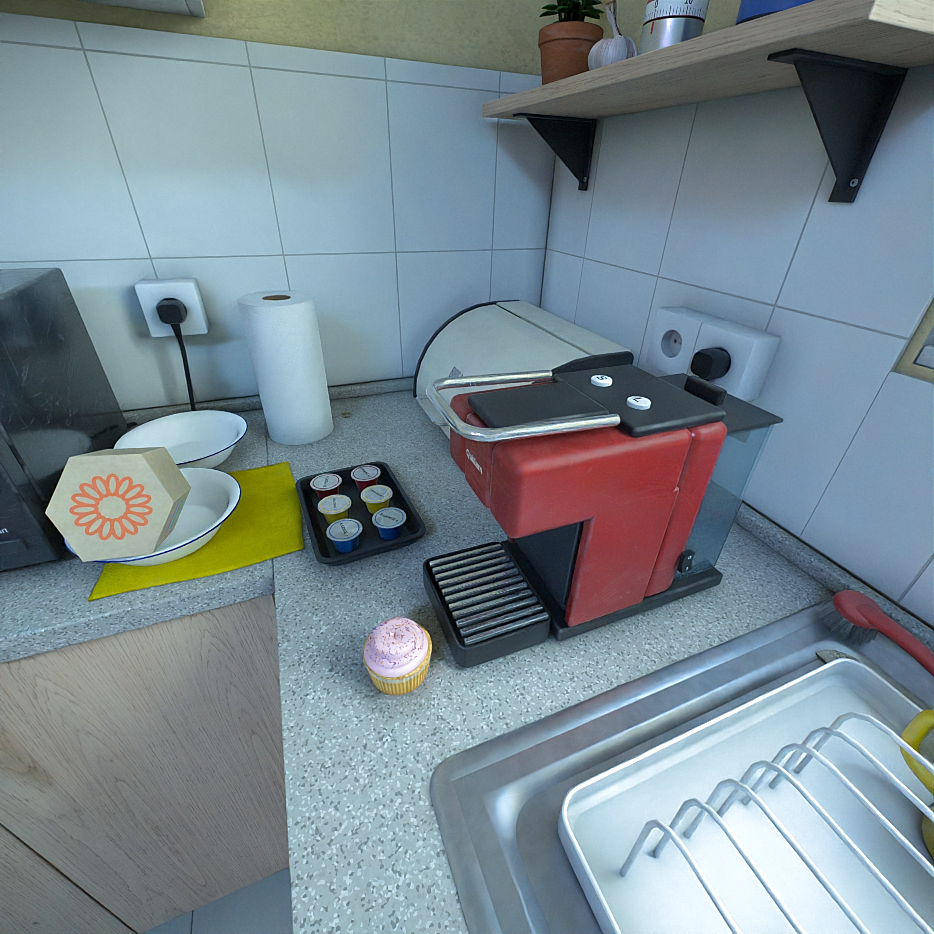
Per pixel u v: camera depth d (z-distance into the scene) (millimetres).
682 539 432
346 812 327
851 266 461
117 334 756
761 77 442
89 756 583
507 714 390
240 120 681
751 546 582
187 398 846
